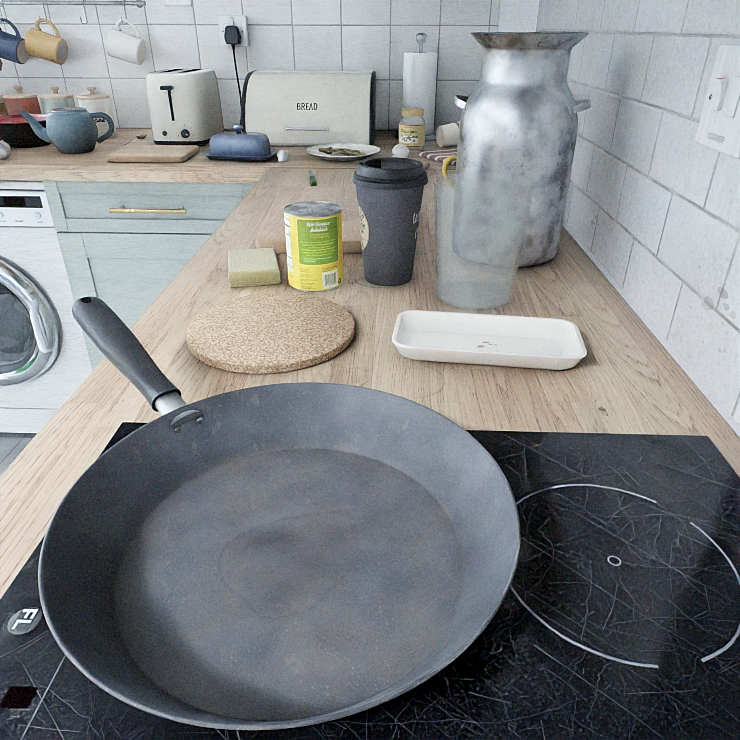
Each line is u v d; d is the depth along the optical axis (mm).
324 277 794
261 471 464
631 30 789
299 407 490
